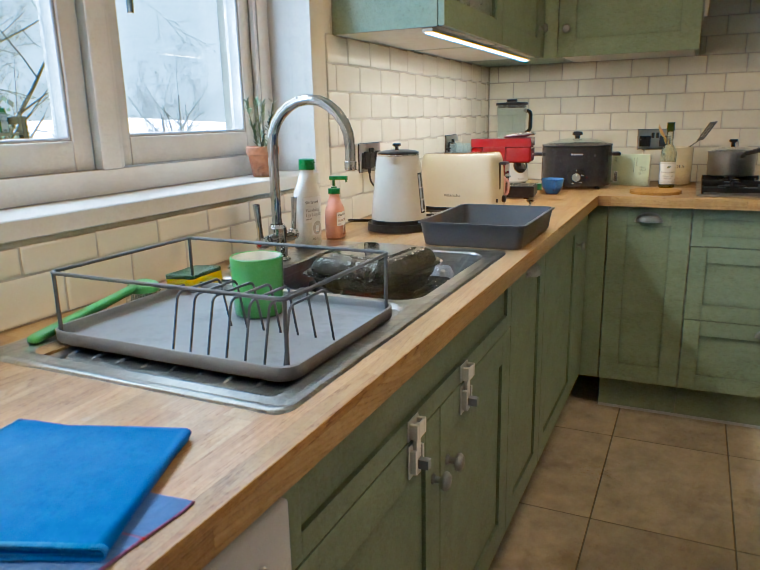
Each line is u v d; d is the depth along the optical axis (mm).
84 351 948
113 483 566
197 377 841
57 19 1249
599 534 1983
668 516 2063
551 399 2282
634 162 2859
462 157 2157
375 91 2134
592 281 2698
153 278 1312
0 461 608
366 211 2148
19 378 841
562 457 2434
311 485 786
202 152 1646
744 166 2660
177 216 1361
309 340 949
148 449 625
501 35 2216
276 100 1687
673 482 2252
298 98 1381
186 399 765
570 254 2389
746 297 2477
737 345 2529
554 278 2137
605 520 2051
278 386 806
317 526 792
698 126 2916
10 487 563
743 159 2650
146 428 668
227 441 662
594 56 2782
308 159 1601
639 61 2956
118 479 572
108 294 1213
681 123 2942
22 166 1209
